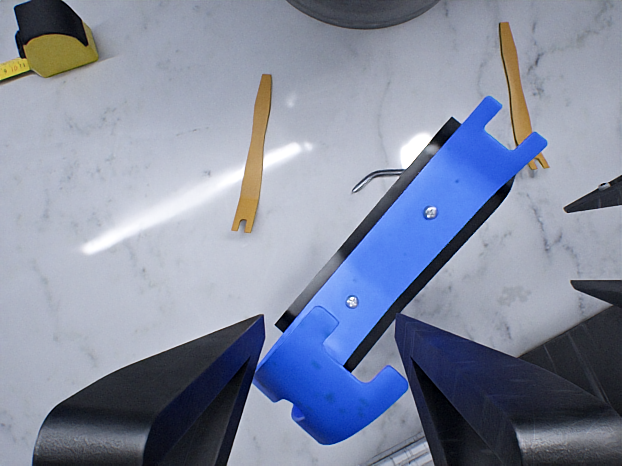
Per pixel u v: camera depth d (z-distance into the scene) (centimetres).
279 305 41.8
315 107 43.5
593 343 39.6
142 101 43.2
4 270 41.5
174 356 9.6
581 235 43.1
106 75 43.3
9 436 40.1
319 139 43.3
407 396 41.4
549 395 7.3
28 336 41.0
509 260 42.7
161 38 43.8
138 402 7.3
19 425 40.3
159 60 43.6
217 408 11.0
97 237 41.9
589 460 6.3
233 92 43.5
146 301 41.5
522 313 42.3
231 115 43.3
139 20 43.9
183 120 43.1
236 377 11.9
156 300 41.6
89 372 40.8
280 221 42.5
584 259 42.9
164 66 43.5
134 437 6.5
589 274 42.8
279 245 42.3
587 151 43.8
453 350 10.0
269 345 41.5
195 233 42.2
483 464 9.6
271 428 40.8
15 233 41.8
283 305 41.8
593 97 44.3
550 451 6.3
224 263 42.0
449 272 42.5
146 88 43.3
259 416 40.9
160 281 41.7
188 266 41.9
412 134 43.5
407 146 43.4
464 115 43.8
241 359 11.6
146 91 43.3
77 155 42.6
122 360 41.0
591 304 42.5
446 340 10.8
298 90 43.6
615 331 39.7
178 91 43.3
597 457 6.3
